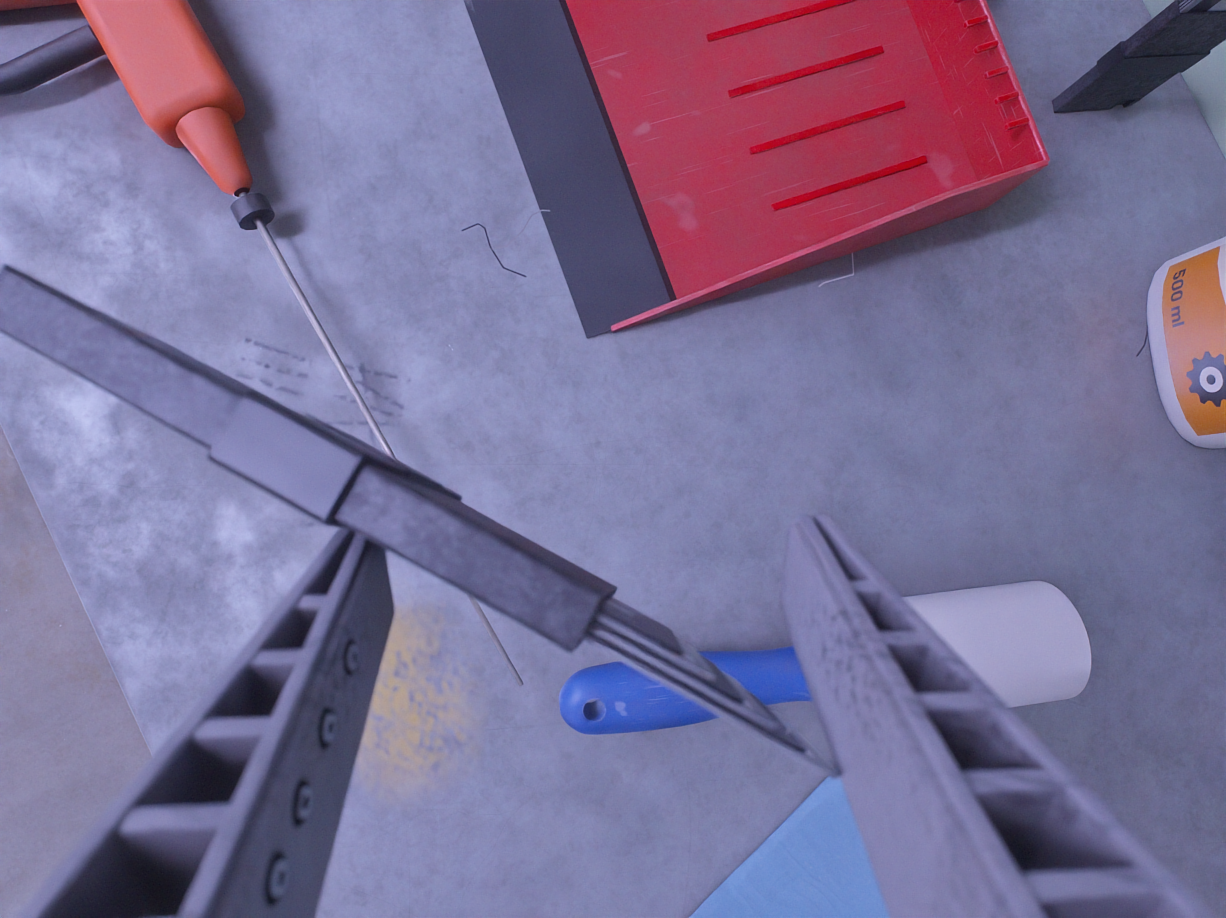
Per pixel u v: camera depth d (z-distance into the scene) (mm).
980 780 60
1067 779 60
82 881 52
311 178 352
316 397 344
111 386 84
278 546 336
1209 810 373
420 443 347
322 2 360
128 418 334
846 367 372
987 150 372
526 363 356
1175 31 332
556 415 355
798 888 346
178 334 340
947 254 384
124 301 339
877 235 358
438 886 331
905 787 64
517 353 356
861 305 376
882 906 349
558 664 345
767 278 365
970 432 376
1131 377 389
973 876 54
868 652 75
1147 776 371
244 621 332
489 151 363
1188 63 360
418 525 81
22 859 1099
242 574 334
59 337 85
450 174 360
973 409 378
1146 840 368
